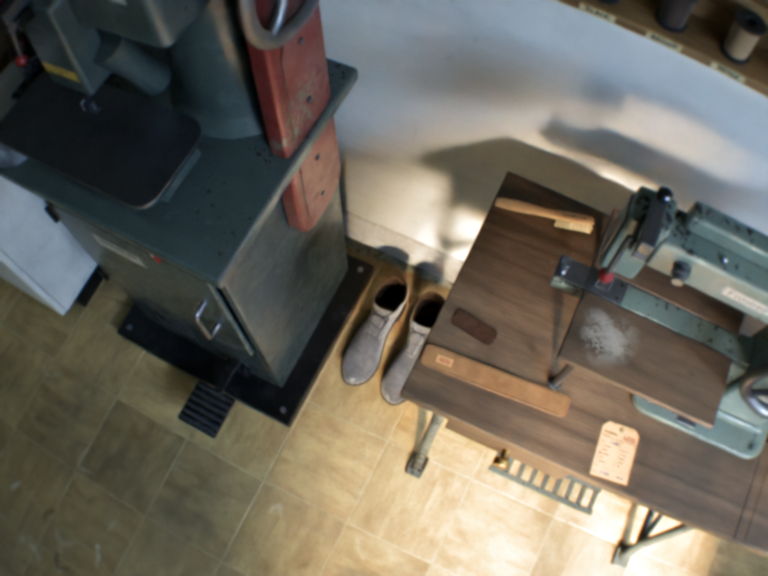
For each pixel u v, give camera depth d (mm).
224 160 1040
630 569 1614
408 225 1761
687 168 1079
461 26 1051
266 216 1023
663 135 1043
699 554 1622
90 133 956
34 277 1594
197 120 1048
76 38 796
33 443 1729
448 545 1648
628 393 1020
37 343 1845
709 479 964
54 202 1023
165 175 925
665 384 857
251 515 1673
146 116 966
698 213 700
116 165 932
